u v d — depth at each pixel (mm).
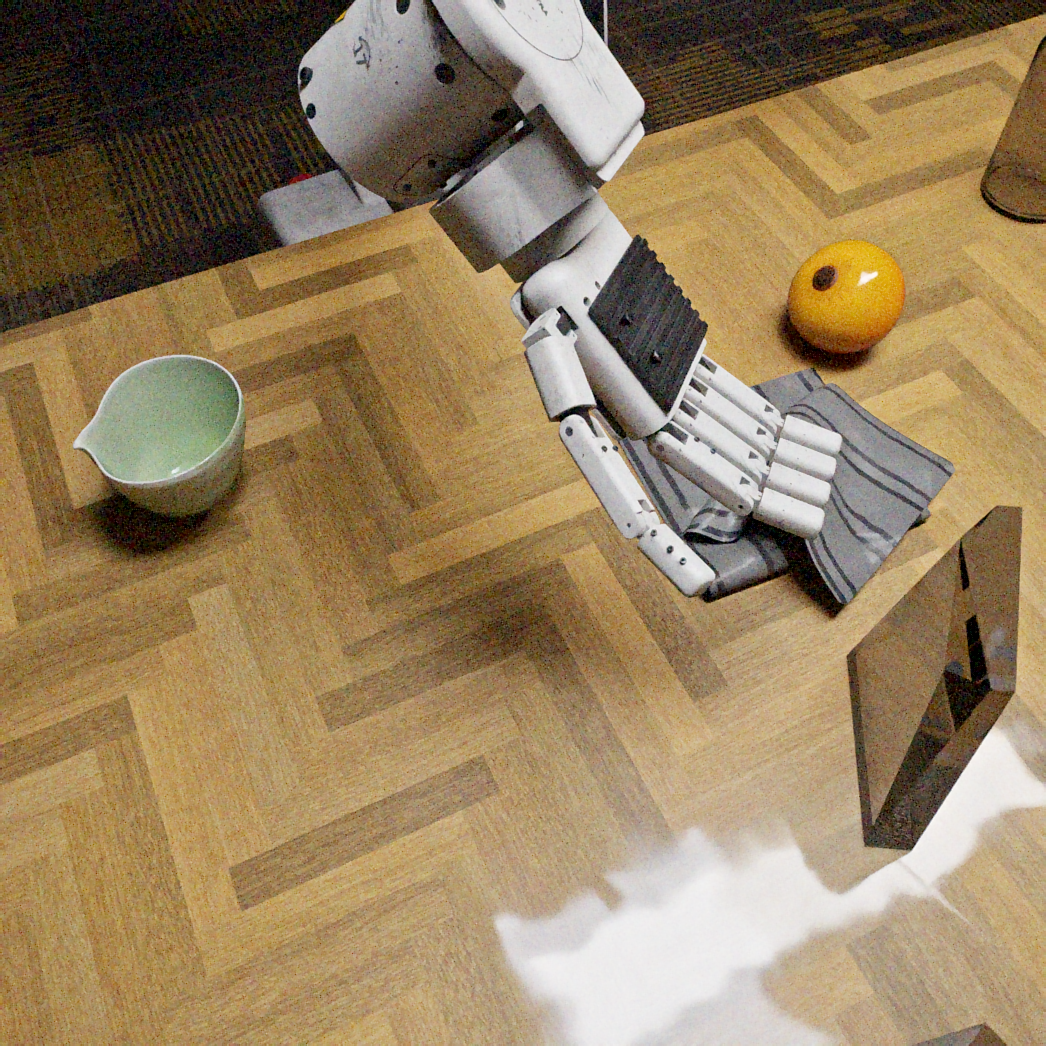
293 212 1432
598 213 436
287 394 738
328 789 572
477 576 650
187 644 624
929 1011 506
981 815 562
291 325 778
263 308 788
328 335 772
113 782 575
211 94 2242
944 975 516
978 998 510
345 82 406
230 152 2126
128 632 629
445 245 828
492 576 650
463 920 532
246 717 597
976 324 774
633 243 472
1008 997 510
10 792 572
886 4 2433
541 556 659
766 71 2280
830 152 894
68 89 2256
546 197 411
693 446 460
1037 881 542
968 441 710
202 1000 511
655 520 402
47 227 1995
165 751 585
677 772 577
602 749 585
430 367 753
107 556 661
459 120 403
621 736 589
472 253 438
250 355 760
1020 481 690
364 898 539
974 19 2394
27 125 2182
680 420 470
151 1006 510
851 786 571
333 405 732
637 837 556
